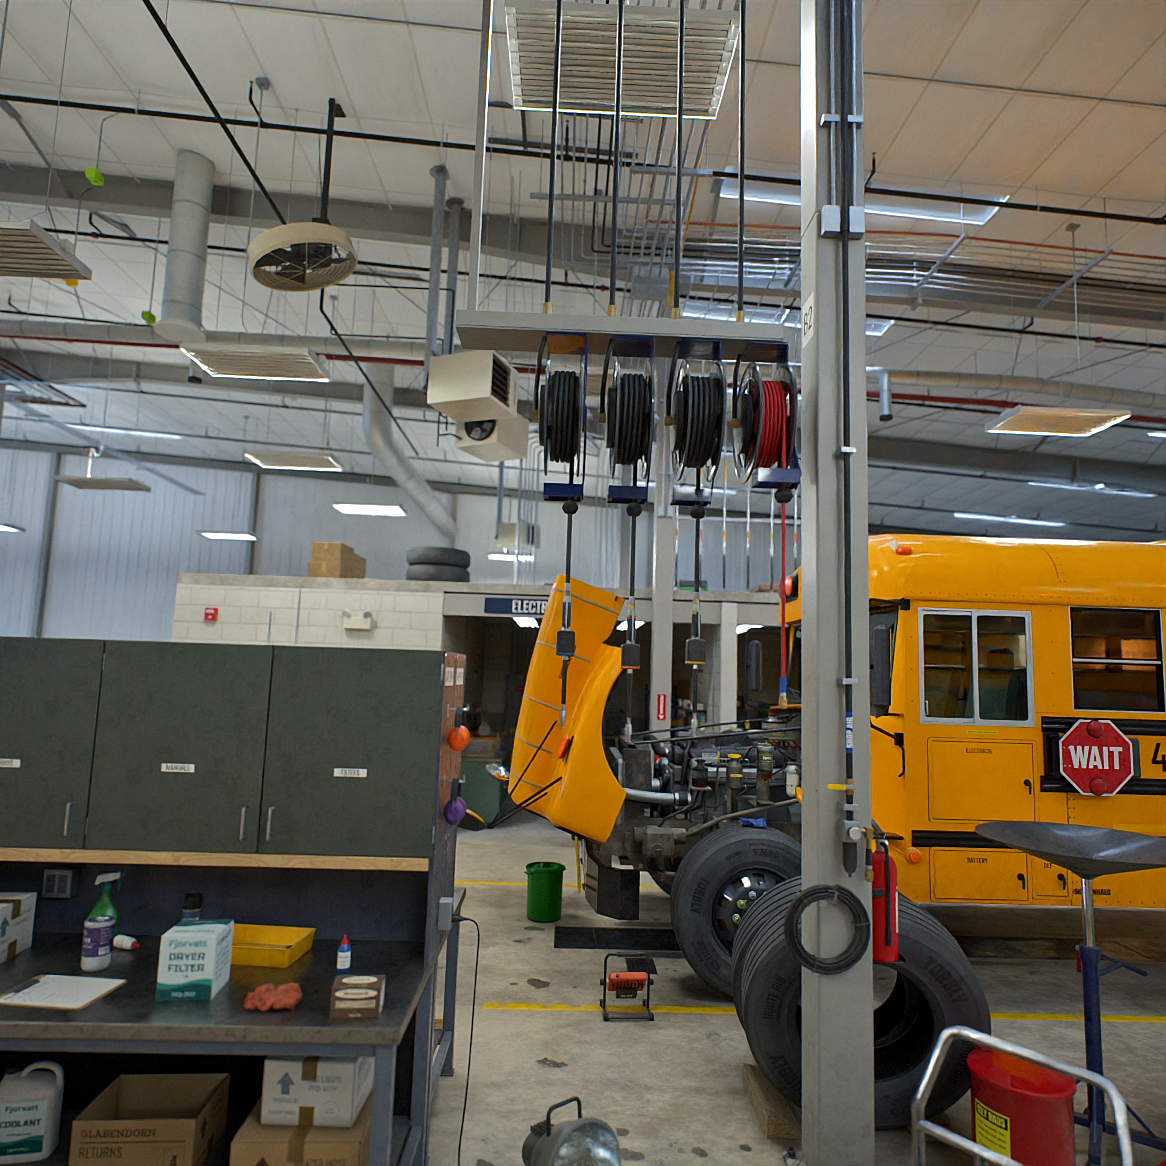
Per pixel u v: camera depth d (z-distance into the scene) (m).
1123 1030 4.411
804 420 3.373
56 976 2.598
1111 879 4.662
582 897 6.723
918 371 10.832
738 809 5.618
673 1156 3.115
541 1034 4.136
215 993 2.501
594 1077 3.709
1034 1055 2.088
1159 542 5.871
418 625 9.171
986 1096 2.904
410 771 2.839
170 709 2.839
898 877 4.625
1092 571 4.899
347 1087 2.479
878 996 4.784
